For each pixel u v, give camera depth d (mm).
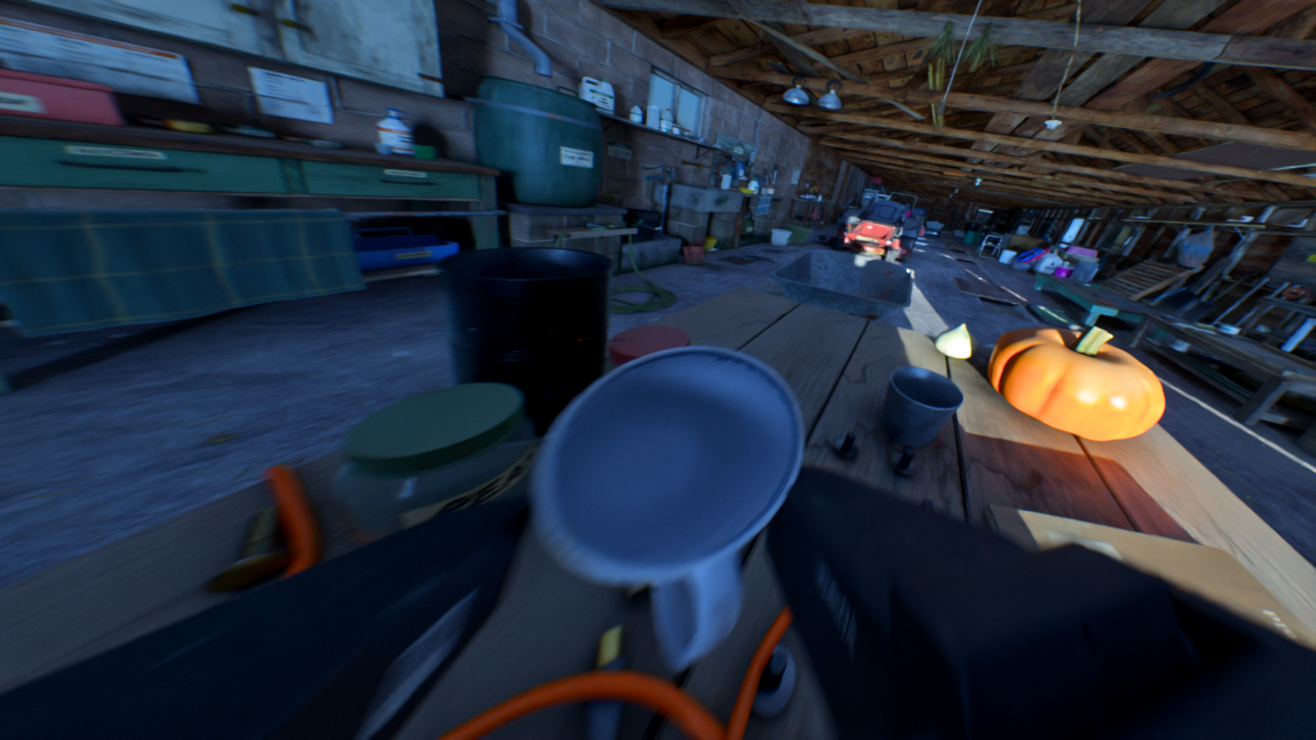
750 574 213
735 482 106
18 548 574
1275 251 4240
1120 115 2622
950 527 66
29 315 783
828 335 593
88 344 1009
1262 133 2449
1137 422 384
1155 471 386
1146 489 354
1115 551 262
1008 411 455
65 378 890
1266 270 4258
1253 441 1697
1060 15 3028
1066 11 3010
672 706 148
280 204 1370
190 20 980
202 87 1150
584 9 2106
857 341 595
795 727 156
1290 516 1212
